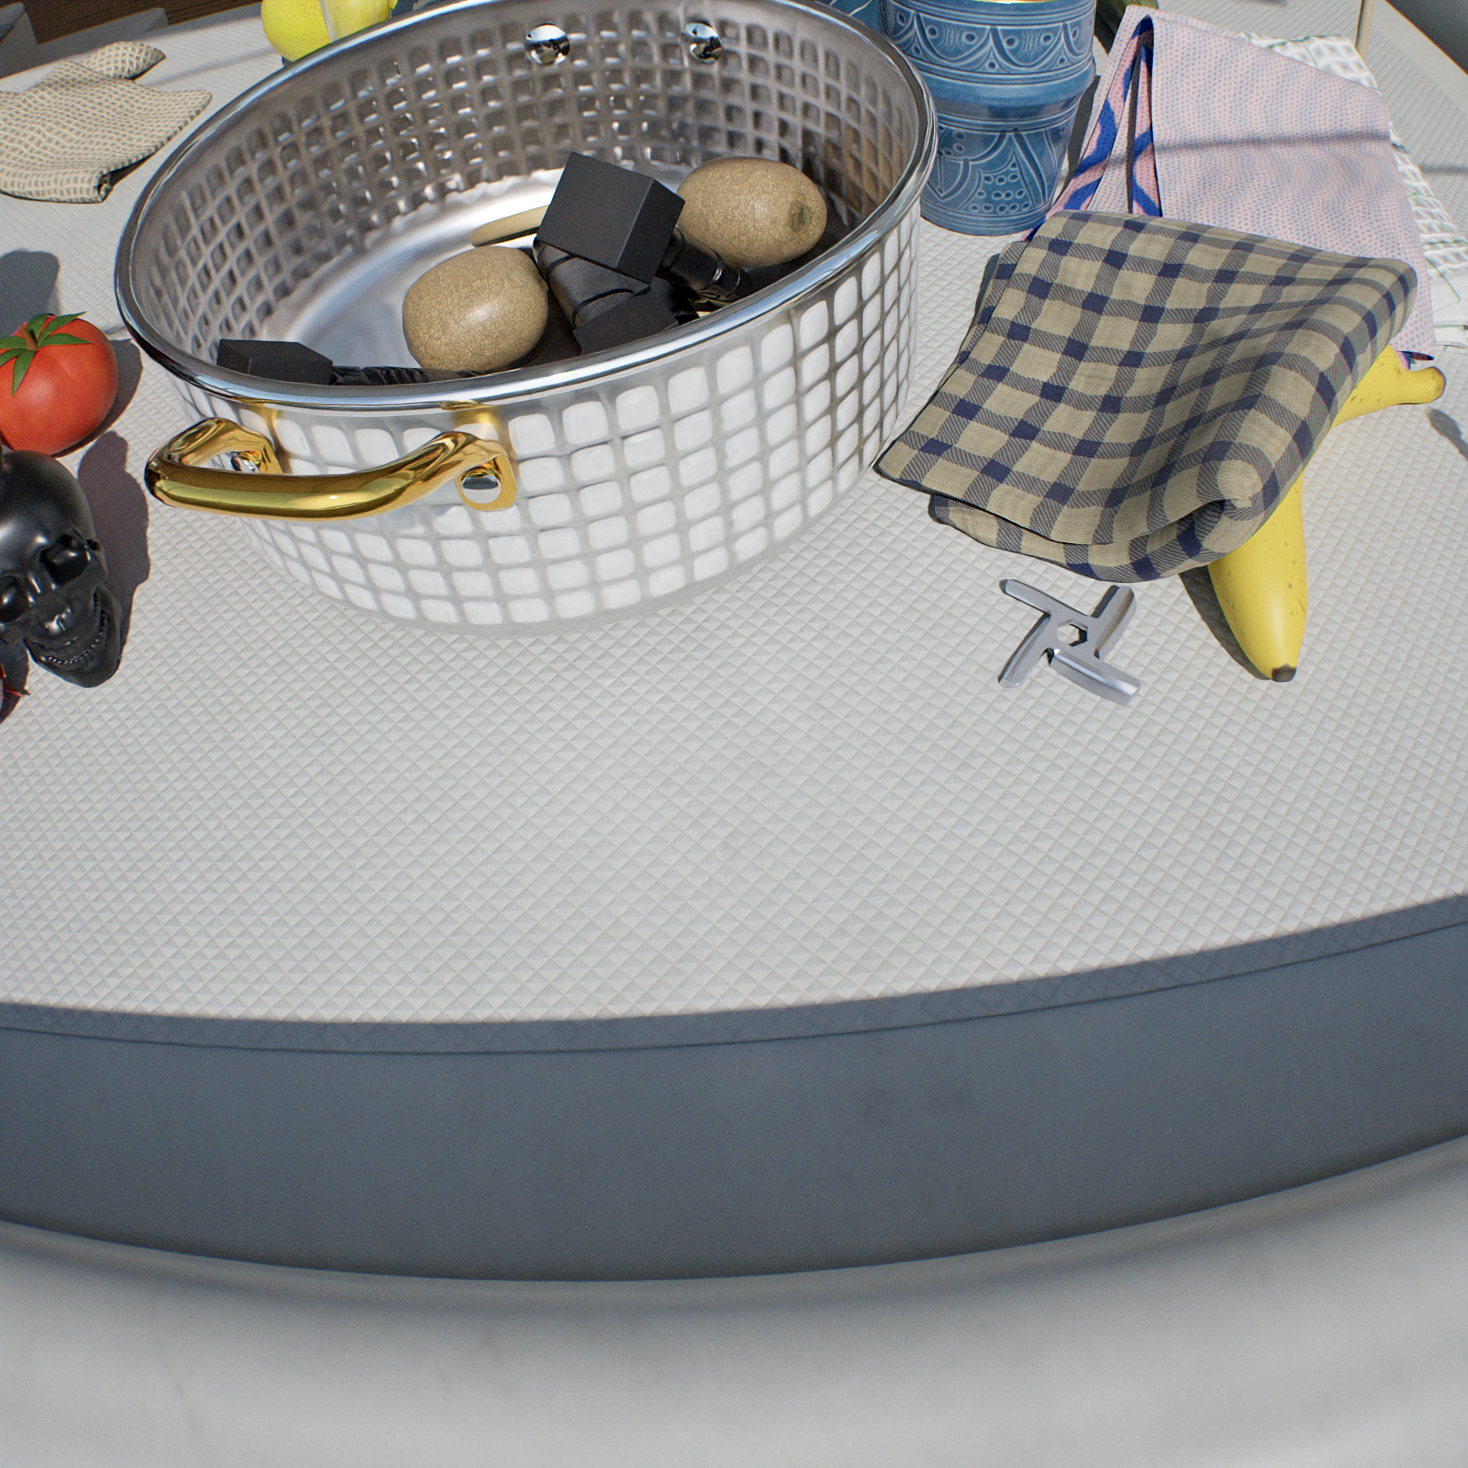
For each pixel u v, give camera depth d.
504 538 0.287
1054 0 0.359
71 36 2.479
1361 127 0.422
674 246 0.334
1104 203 0.437
